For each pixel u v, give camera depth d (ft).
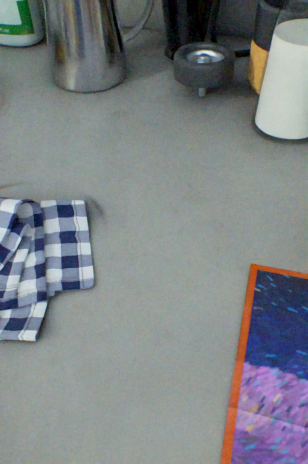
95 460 0.707
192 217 1.098
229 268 0.979
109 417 0.754
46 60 1.749
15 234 0.985
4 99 1.537
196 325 0.877
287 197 1.143
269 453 0.706
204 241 1.039
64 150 1.315
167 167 1.246
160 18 1.900
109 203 1.142
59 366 0.821
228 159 1.266
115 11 1.460
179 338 0.857
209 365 0.816
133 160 1.273
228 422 0.740
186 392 0.781
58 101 1.522
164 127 1.393
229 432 0.728
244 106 1.471
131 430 0.738
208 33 1.667
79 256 1.005
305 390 0.776
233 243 1.033
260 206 1.122
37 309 0.901
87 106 1.494
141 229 1.072
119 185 1.194
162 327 0.875
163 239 1.047
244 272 0.970
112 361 0.826
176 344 0.848
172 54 1.712
